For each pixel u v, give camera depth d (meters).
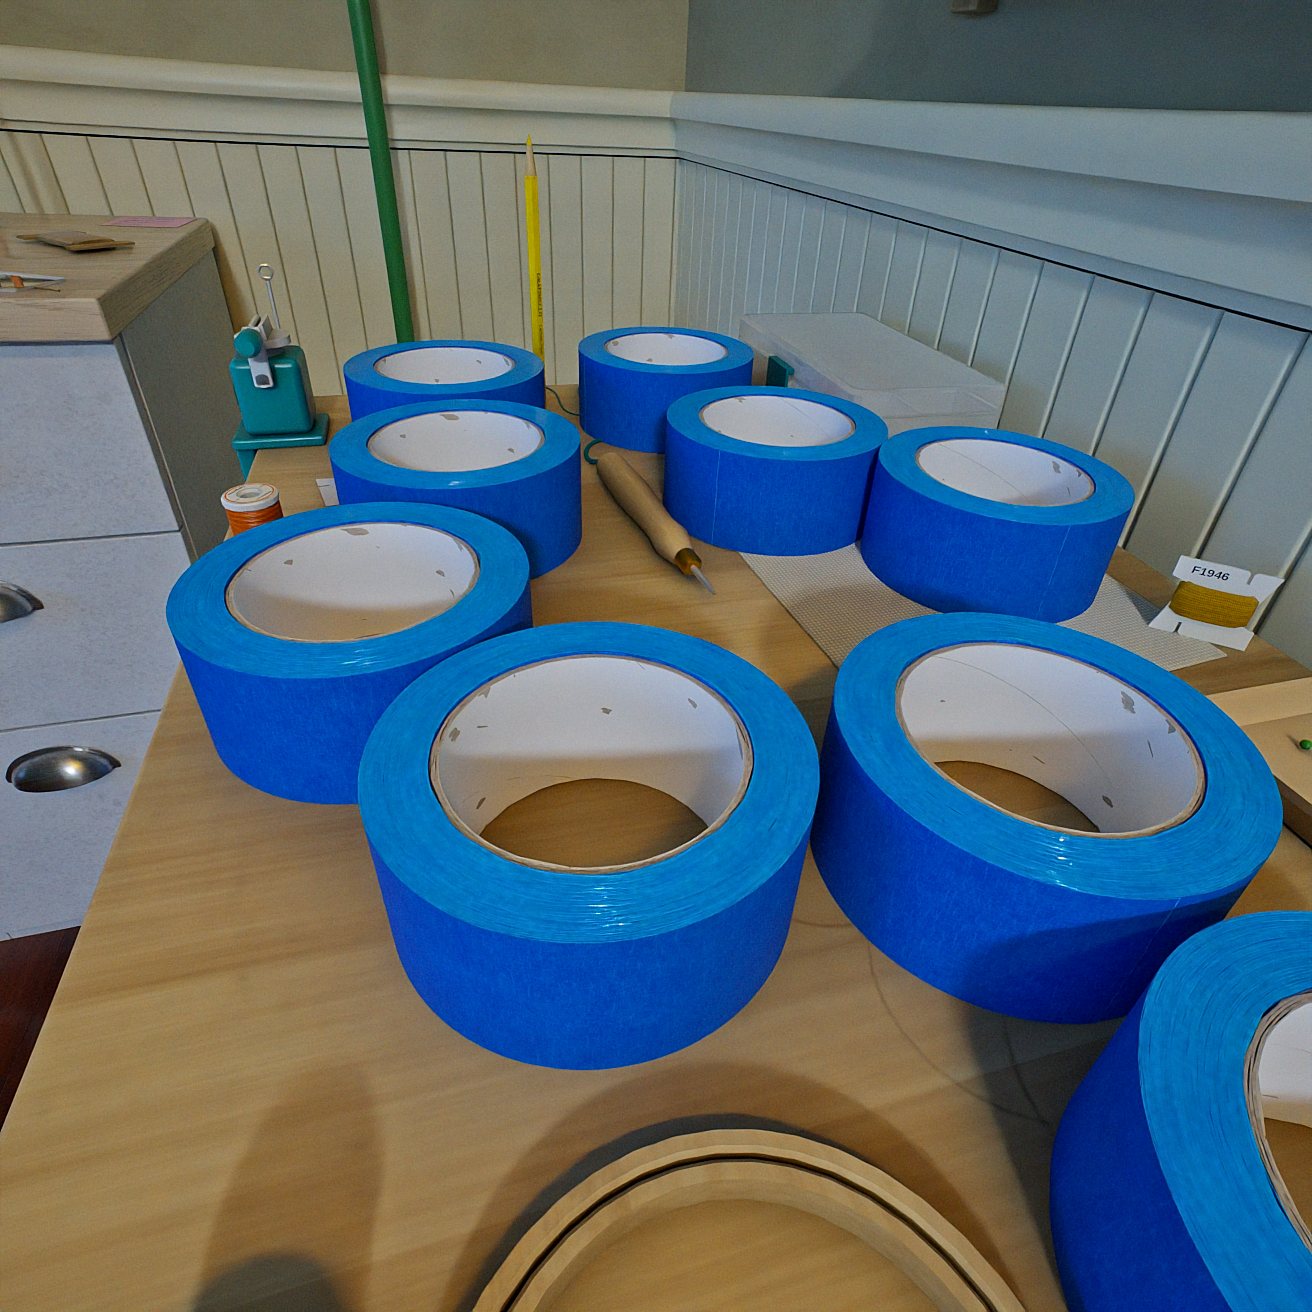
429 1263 0.151
